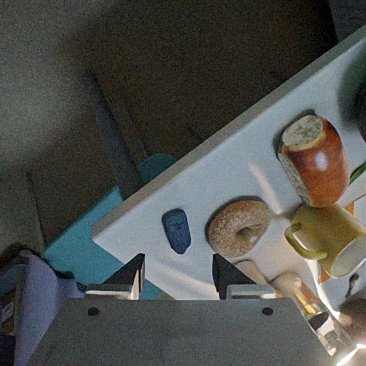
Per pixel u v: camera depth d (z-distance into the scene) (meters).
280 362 0.125
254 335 0.144
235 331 0.147
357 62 0.321
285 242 0.464
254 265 0.442
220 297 0.226
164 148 1.160
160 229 0.352
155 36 0.922
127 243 0.346
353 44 0.310
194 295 0.454
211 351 0.133
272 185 0.380
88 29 0.843
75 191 1.123
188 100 1.086
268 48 1.080
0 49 0.785
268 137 0.334
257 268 0.441
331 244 0.366
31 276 0.586
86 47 0.869
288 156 0.322
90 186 1.134
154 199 0.325
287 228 0.402
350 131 0.379
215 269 0.243
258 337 0.142
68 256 0.697
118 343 0.137
